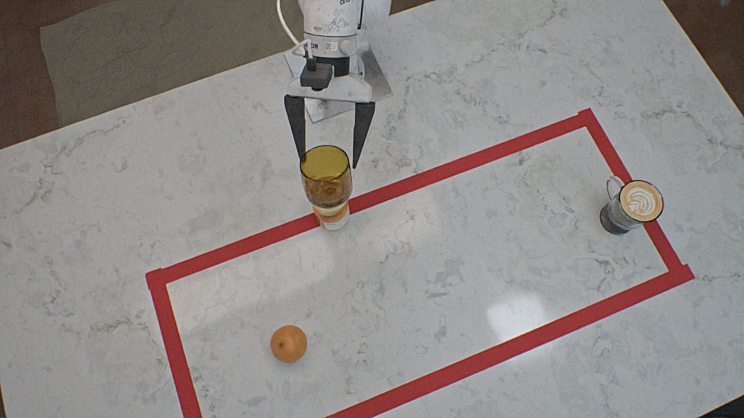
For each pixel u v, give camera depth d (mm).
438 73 1275
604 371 1056
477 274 1119
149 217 1160
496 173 1192
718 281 1113
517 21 1323
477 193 1177
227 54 2358
